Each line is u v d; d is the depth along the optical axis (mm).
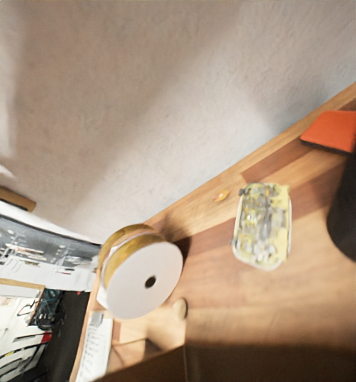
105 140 239
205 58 159
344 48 141
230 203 222
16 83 147
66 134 223
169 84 181
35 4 101
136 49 146
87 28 122
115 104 195
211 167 313
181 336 158
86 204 396
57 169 282
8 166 263
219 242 200
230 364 102
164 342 168
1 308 2659
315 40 136
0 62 128
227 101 206
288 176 169
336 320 76
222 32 137
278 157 194
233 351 109
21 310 2822
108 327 271
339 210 71
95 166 284
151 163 292
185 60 160
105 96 185
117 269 145
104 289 173
